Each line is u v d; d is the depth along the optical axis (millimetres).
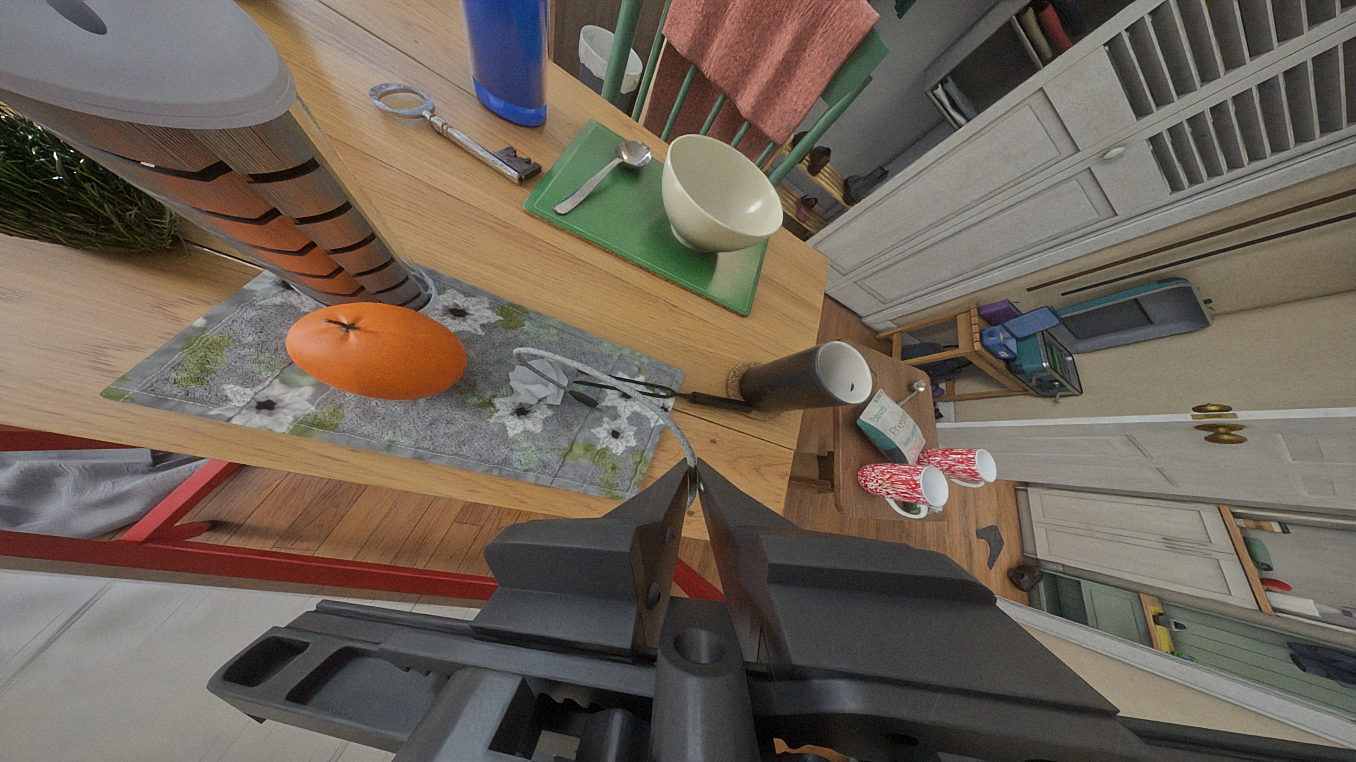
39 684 143
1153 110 797
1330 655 1334
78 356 136
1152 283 1194
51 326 135
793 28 374
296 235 113
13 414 126
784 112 456
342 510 674
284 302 169
